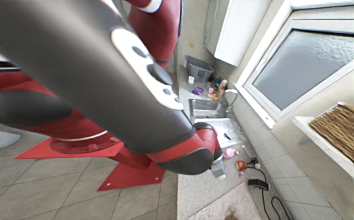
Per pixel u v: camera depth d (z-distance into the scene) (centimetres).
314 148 45.9
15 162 71.5
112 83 7.5
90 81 6.9
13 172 68.3
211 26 96.7
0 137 72.7
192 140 13.8
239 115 101.9
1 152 72.2
